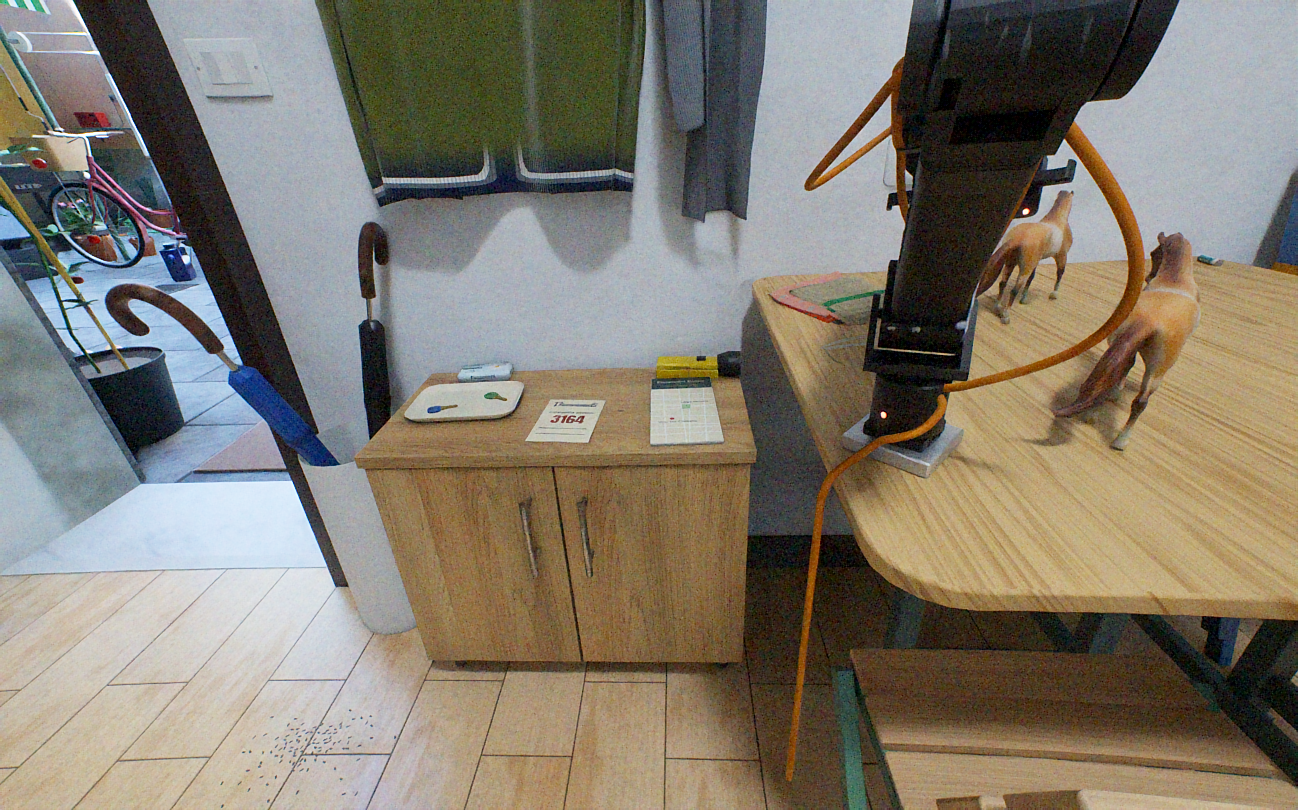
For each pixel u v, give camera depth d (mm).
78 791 1027
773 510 1328
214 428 2235
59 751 1095
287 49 941
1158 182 971
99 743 1100
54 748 1101
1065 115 242
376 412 1087
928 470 466
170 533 1651
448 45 891
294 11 917
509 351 1173
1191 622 1211
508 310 1131
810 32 893
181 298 4091
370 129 909
